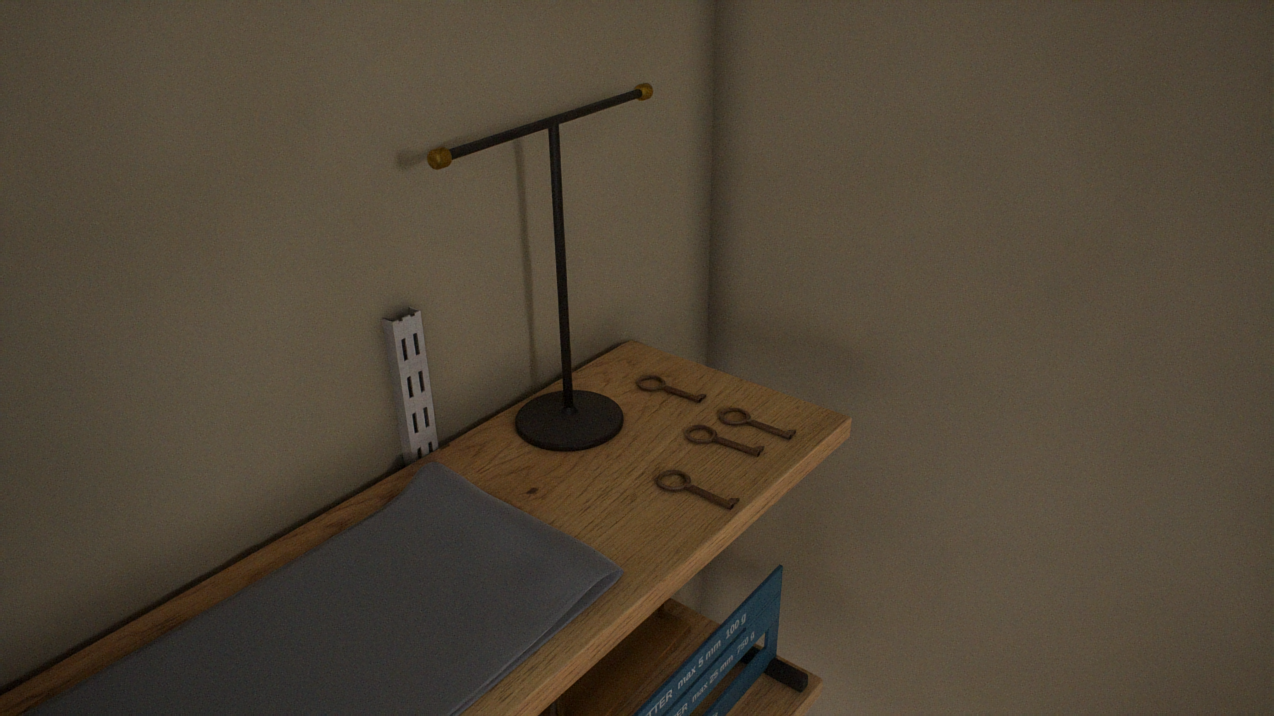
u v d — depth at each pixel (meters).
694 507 0.682
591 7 0.771
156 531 0.602
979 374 0.865
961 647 0.994
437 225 0.710
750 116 0.919
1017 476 0.878
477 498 0.667
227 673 0.543
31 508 0.537
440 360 0.752
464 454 0.749
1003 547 0.916
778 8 0.858
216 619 0.579
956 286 0.847
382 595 0.599
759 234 0.963
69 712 0.517
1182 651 0.838
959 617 0.981
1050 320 0.804
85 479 0.557
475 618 0.578
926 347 0.889
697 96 0.918
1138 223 0.732
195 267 0.572
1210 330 0.727
